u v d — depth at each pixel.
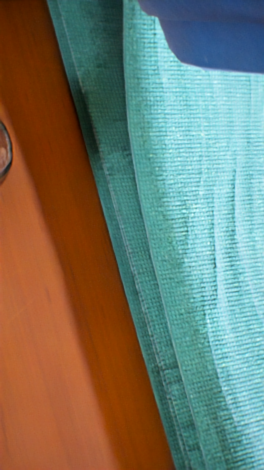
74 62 0.185
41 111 0.181
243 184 0.194
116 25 0.193
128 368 0.175
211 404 0.174
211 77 0.192
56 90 0.185
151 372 0.176
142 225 0.180
